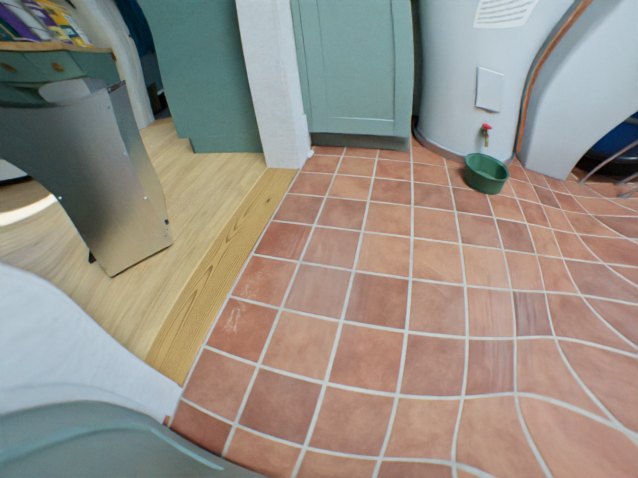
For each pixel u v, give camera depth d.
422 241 0.750
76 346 0.240
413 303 0.611
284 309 0.639
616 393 0.371
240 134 1.199
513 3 0.553
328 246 0.773
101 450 0.188
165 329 0.606
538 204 0.814
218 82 1.022
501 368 0.440
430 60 0.893
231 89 1.037
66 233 1.008
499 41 0.615
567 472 0.311
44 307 0.207
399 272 0.681
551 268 0.595
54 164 0.444
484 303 0.576
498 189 0.852
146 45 2.059
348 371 0.512
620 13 0.594
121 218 0.664
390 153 1.135
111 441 0.203
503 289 0.594
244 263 0.755
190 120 1.203
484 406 0.386
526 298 0.553
